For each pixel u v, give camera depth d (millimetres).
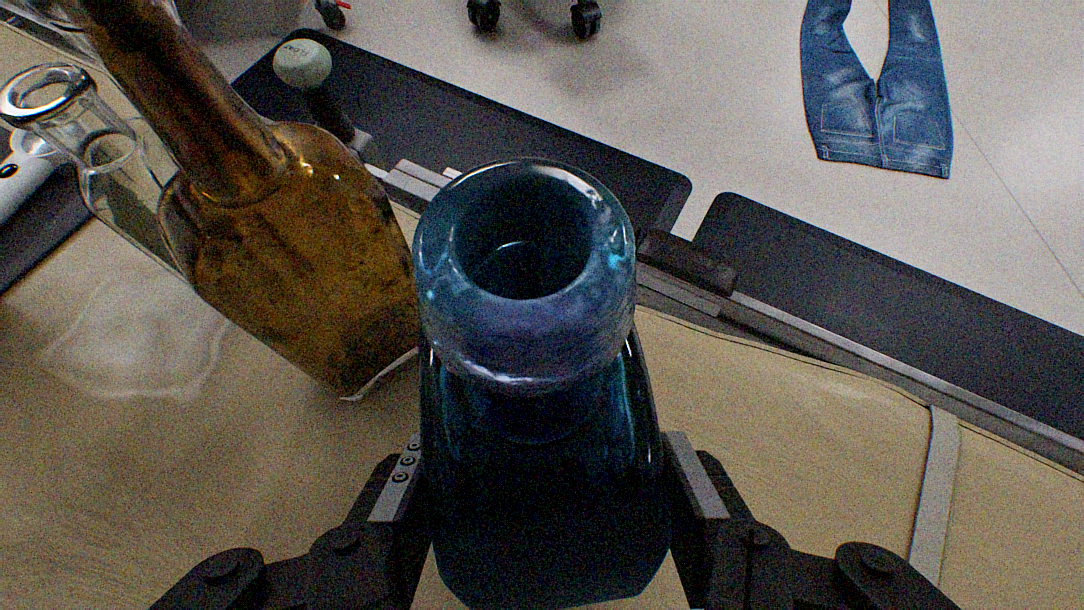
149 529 254
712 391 286
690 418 279
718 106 1598
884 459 269
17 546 250
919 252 1347
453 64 1690
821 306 1260
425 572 246
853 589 79
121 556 248
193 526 255
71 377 290
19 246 327
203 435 275
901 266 1320
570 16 1806
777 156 1502
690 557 100
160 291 315
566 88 1636
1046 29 1771
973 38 1749
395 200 1413
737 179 1462
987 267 1325
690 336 305
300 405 283
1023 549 249
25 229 334
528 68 1680
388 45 1734
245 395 285
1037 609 238
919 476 265
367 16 1807
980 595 240
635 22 1790
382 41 1744
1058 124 1561
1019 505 258
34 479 265
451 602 240
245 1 1847
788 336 416
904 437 274
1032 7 1828
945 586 242
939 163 1479
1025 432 369
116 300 312
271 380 290
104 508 258
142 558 248
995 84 1644
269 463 269
